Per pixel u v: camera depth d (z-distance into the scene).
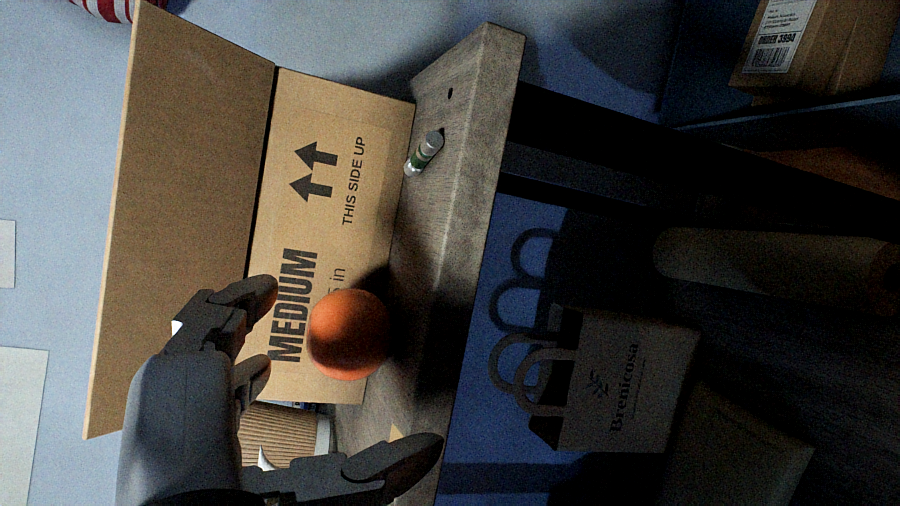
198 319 0.239
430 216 0.347
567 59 0.995
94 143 0.758
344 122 0.412
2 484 0.787
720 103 1.077
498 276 1.020
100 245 0.781
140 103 0.303
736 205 1.160
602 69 1.024
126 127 0.299
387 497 0.226
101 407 0.322
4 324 0.756
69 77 0.735
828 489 0.721
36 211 0.747
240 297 0.267
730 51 1.064
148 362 0.202
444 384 0.331
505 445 1.090
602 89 1.032
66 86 0.736
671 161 0.394
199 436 0.182
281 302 0.418
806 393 0.768
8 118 0.719
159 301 0.341
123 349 0.326
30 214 0.745
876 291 0.634
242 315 0.255
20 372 0.771
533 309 1.060
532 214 1.023
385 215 0.436
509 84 0.313
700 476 0.869
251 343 0.415
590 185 1.058
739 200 0.455
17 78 0.715
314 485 0.201
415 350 0.335
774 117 0.803
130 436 0.178
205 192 0.355
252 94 0.372
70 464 0.815
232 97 0.357
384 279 0.445
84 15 0.729
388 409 0.376
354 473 0.211
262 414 0.572
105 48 0.744
